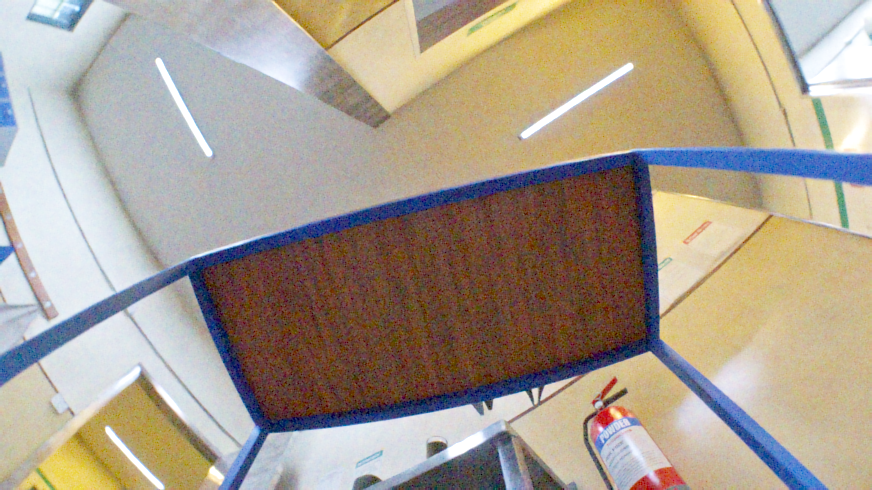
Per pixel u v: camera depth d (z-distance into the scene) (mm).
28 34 1147
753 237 1232
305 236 549
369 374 636
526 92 2621
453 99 2593
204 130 2446
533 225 600
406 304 612
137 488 3258
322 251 580
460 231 592
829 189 2020
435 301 615
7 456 611
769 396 703
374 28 1068
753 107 2439
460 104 2605
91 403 1352
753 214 1339
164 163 2457
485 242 600
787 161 257
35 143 1545
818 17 2575
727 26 2140
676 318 1215
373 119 2278
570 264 621
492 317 630
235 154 2522
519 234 601
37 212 1460
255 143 2522
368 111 2000
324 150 2592
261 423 620
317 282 591
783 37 1740
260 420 619
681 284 1341
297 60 891
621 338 664
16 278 1136
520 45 2536
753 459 604
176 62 2274
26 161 1424
